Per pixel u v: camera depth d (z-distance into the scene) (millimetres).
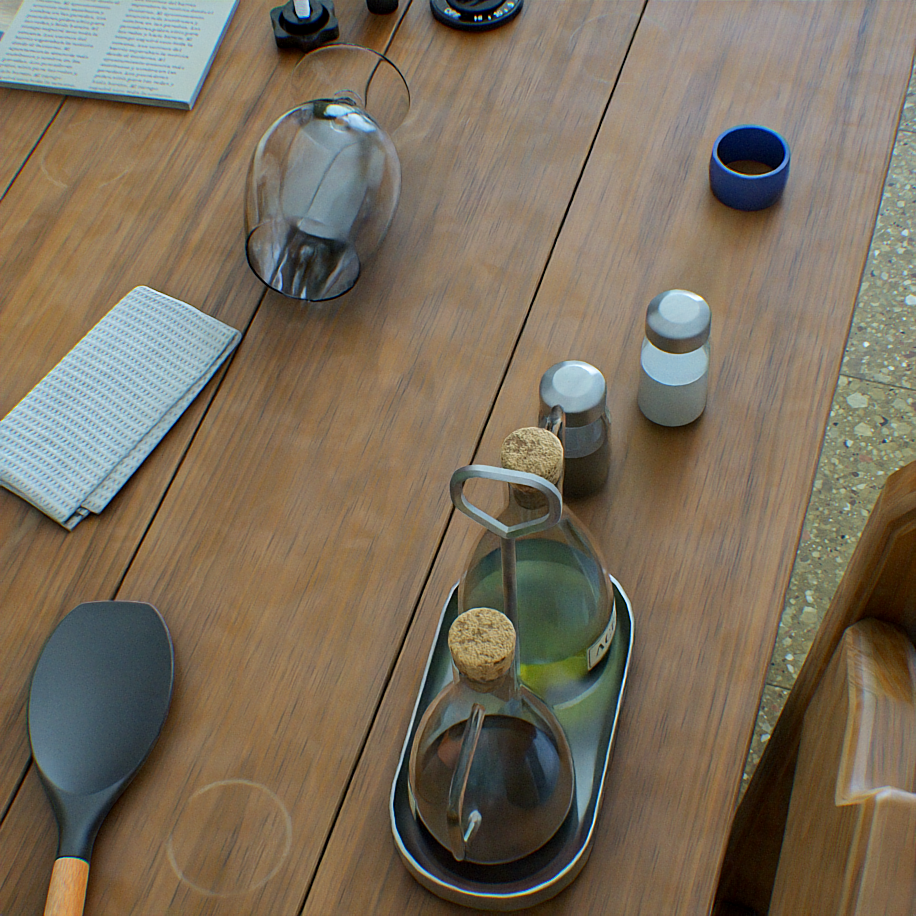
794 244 1001
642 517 894
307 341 975
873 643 684
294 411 946
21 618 876
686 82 1085
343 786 813
